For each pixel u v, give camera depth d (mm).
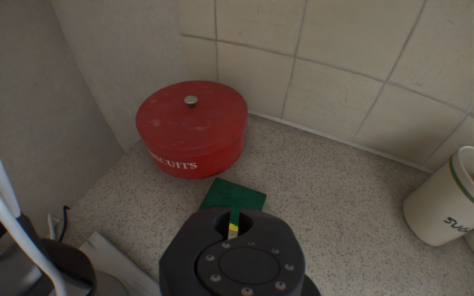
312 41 285
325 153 360
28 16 401
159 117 287
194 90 340
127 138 830
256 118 419
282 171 328
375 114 320
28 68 455
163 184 299
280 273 71
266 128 399
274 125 406
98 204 267
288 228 114
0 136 429
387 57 254
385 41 242
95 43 492
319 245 248
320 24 264
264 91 383
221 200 261
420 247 242
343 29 256
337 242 250
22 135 495
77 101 653
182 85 352
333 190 307
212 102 317
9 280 75
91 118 732
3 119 427
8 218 65
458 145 282
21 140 495
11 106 440
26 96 476
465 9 170
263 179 315
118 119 744
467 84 221
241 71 372
